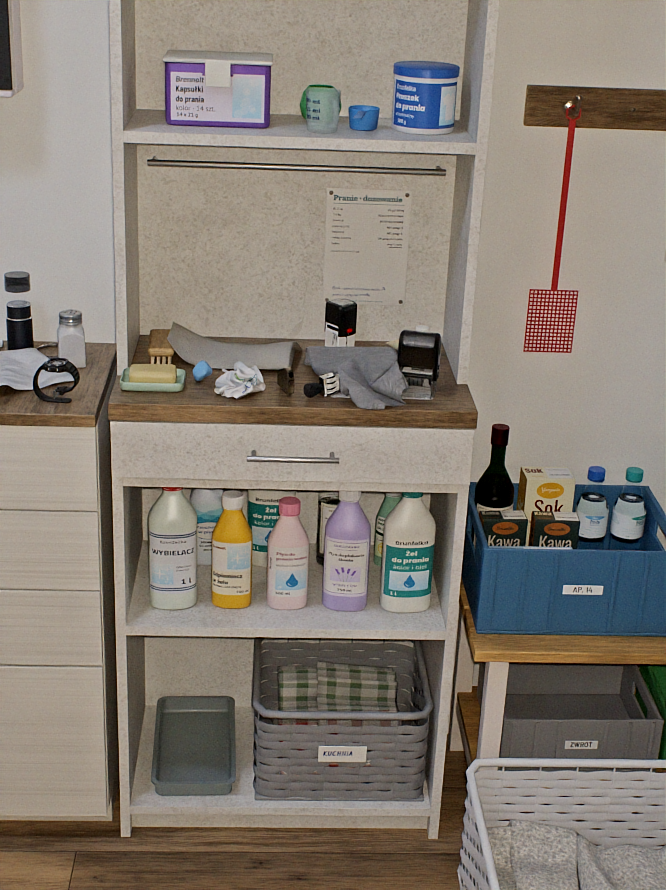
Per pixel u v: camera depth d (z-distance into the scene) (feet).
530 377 8.393
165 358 7.688
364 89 7.639
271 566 7.837
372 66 7.592
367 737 8.127
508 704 8.886
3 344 8.029
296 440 7.219
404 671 9.074
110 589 8.012
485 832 7.195
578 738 8.160
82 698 7.795
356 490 7.418
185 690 9.156
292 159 7.778
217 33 7.488
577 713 8.823
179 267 8.001
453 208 7.882
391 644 9.003
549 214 7.993
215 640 9.012
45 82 7.579
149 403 7.107
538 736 8.137
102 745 7.928
